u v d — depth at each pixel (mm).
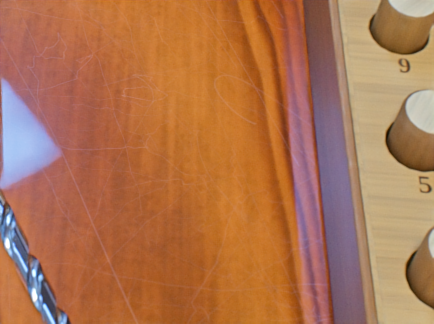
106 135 528
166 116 537
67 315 461
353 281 440
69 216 498
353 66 493
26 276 468
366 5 517
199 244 492
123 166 517
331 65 506
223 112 540
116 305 471
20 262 472
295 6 587
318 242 496
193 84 550
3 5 578
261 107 543
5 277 477
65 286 476
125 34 569
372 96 482
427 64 495
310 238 497
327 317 472
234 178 515
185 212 502
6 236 483
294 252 492
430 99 453
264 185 514
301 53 566
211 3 586
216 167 519
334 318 468
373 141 467
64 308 469
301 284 482
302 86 552
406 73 491
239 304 474
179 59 560
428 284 413
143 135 529
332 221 483
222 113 539
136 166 517
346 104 482
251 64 560
